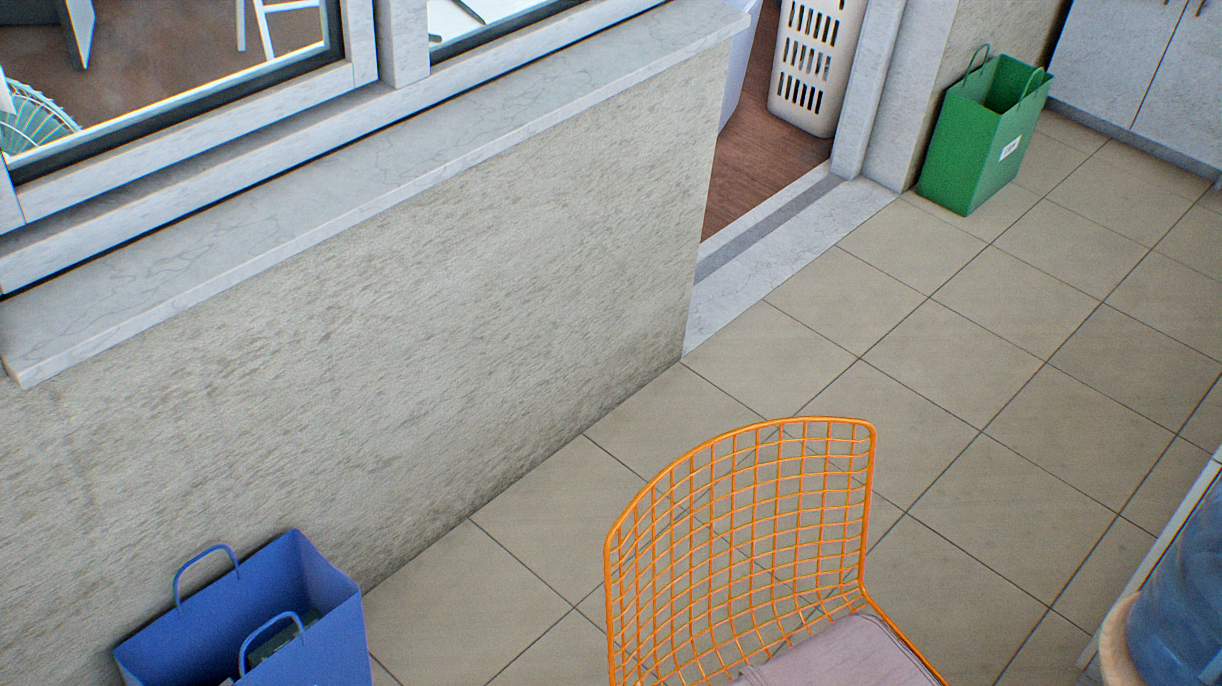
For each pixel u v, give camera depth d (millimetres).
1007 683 2057
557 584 2141
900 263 2977
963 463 2457
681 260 2376
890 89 3070
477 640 2038
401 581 2119
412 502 2051
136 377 1402
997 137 2995
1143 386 2690
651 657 2040
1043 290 2938
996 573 2244
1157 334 2841
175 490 1559
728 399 2548
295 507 1789
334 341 1655
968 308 2859
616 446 2415
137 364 1392
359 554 2004
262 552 1747
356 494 1901
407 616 2064
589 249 2069
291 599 1874
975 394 2624
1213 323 2891
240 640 1823
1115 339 2813
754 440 2460
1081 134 3551
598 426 2455
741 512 2307
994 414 2579
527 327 2044
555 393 2253
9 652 1477
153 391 1435
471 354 1949
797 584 2184
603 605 2114
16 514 1368
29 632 1486
